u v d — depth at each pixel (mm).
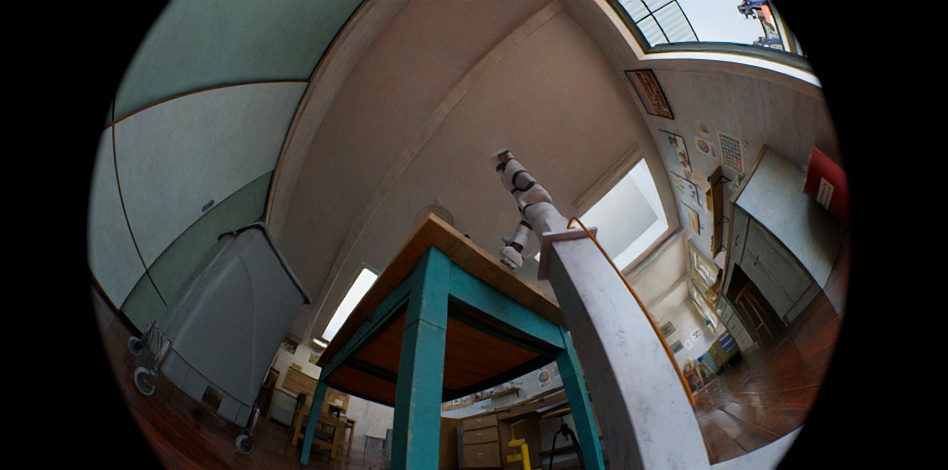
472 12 1384
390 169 2194
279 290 728
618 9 889
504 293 688
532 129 2125
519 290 687
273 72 798
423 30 1481
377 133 2076
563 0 1158
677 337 4083
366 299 694
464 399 3214
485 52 1653
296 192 2358
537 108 1992
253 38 420
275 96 981
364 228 2737
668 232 2980
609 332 259
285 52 752
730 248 875
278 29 532
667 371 179
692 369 1835
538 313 767
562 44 1557
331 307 3704
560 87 1846
